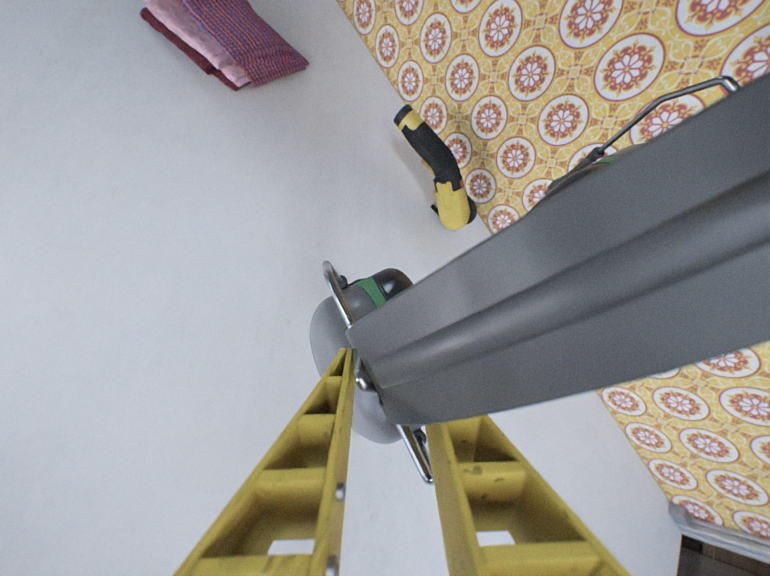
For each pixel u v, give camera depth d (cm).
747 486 54.5
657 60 38.8
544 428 57.0
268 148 48.5
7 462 25.9
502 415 53.2
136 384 31.5
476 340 5.2
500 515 6.3
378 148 60.6
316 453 7.3
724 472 56.3
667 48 37.8
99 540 26.9
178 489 30.4
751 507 55.7
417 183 62.7
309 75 58.2
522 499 6.0
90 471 28.0
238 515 5.2
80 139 36.5
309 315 42.7
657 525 63.1
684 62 37.3
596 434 63.4
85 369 30.1
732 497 57.3
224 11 48.3
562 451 57.2
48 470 26.8
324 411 8.3
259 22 51.2
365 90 64.6
